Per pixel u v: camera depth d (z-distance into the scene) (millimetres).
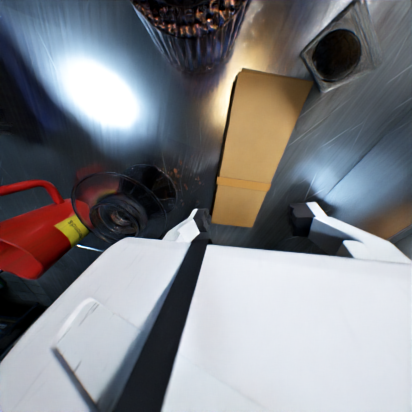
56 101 143
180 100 140
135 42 118
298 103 125
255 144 146
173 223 236
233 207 193
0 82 136
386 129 149
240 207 193
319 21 109
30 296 2458
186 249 62
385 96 133
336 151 163
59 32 116
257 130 139
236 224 211
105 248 280
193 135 158
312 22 109
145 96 139
